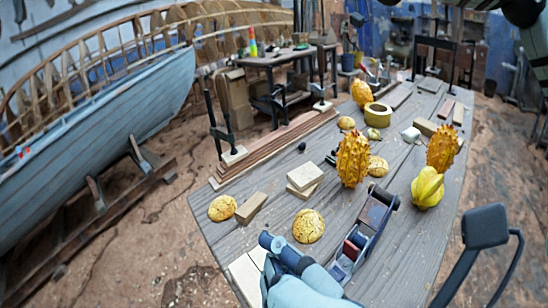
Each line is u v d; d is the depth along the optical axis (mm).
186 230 1536
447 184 422
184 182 2023
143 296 1083
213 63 3478
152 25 3947
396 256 324
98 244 1416
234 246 406
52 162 1028
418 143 578
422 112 748
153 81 1907
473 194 1265
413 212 389
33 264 1149
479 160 1548
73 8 3567
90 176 1514
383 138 635
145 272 1232
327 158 570
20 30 2637
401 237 351
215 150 2473
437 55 1148
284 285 133
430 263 291
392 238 356
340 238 384
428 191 348
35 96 2172
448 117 687
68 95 2390
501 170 1349
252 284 296
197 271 1240
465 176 1443
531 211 898
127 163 2560
